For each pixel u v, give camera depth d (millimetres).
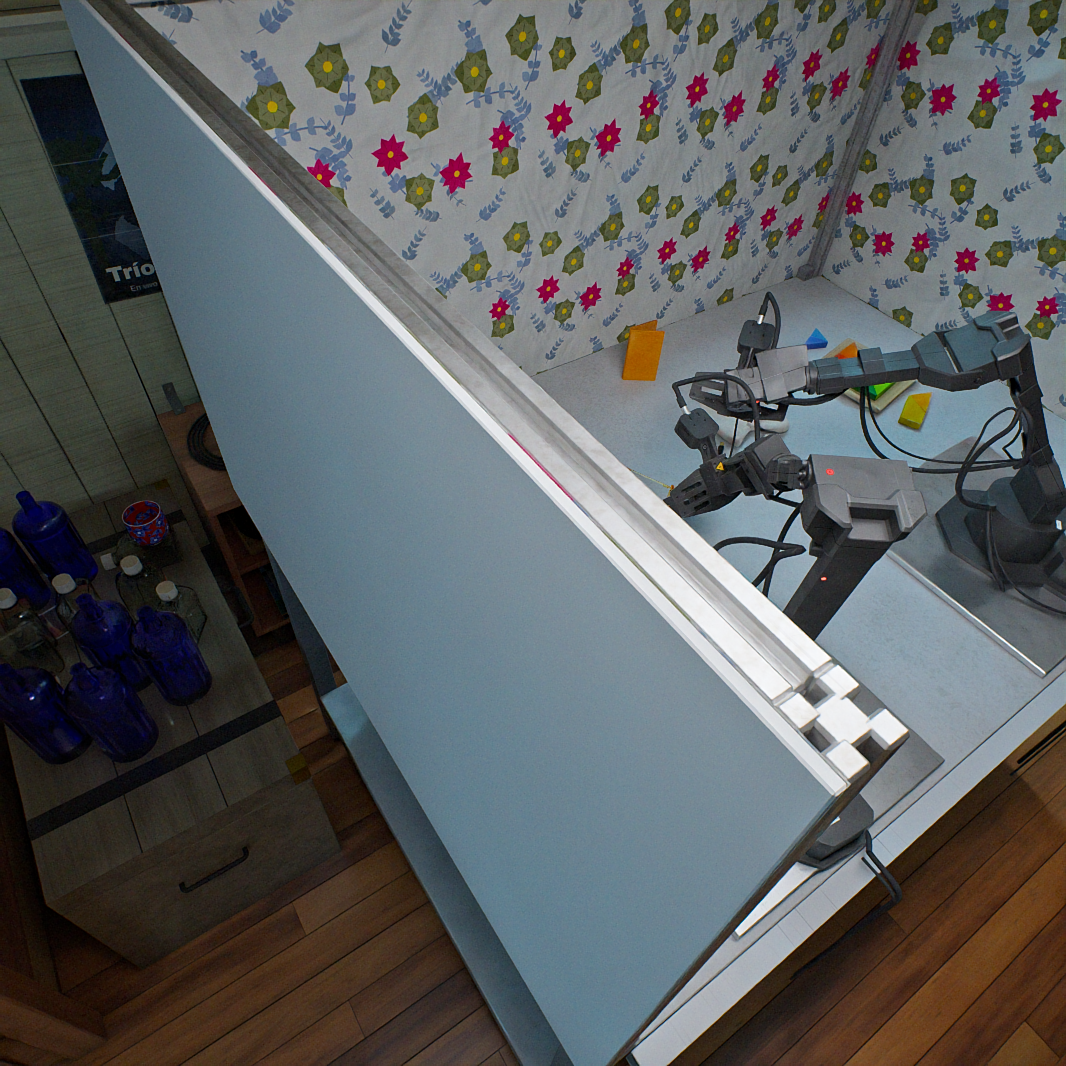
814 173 1614
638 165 1319
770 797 239
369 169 1046
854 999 1570
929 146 1504
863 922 945
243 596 1661
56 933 1582
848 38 1414
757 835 256
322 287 413
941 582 1184
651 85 1227
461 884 1463
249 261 529
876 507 654
